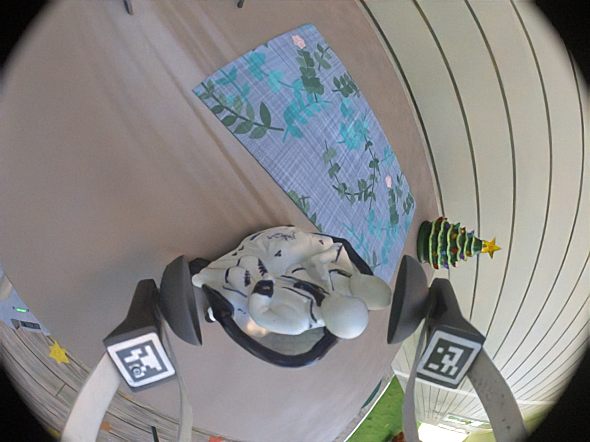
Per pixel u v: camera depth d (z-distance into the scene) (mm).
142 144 116
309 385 212
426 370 55
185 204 136
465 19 217
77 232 91
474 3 172
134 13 90
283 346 100
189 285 105
